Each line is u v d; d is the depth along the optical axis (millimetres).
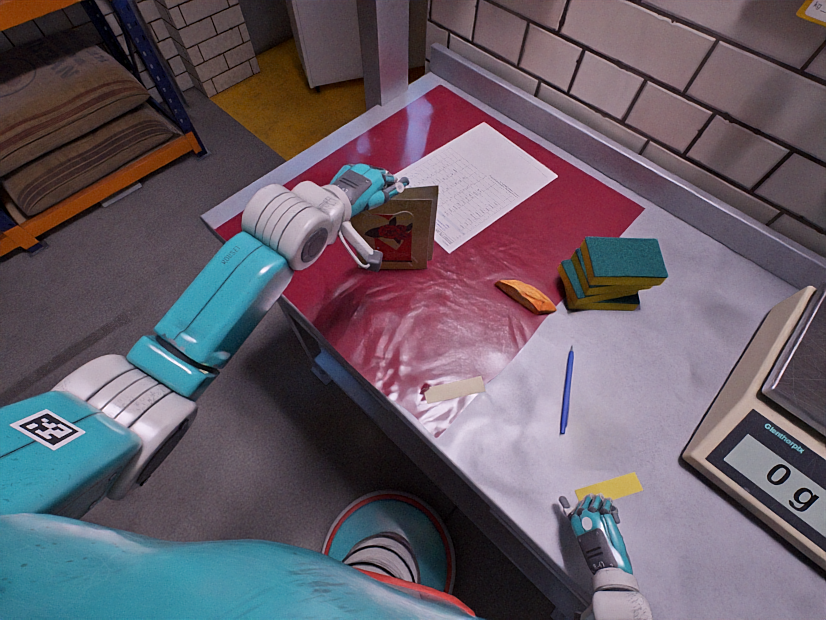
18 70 1544
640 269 599
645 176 763
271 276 337
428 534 1158
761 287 701
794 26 526
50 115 1526
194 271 1733
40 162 1612
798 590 497
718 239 742
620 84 718
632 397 606
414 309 667
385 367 619
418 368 619
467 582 1233
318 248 370
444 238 734
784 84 568
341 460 1389
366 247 403
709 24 583
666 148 733
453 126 878
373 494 1260
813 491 490
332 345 634
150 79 2133
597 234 747
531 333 650
